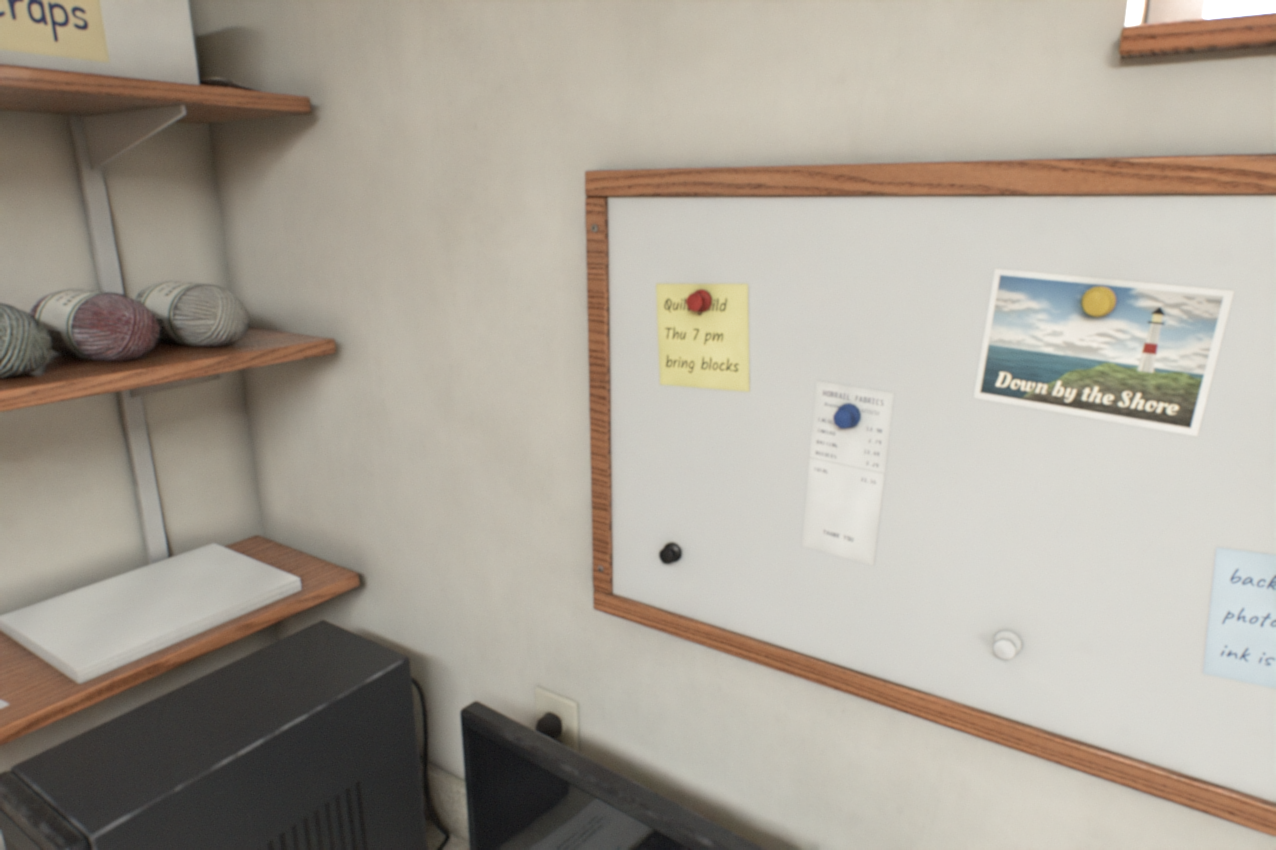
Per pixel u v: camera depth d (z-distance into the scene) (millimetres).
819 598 788
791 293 734
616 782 760
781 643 824
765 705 870
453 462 1060
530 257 911
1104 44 576
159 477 1212
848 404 722
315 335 1164
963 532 696
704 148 765
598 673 999
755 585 826
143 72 890
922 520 713
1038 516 659
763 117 726
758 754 890
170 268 1180
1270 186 528
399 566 1176
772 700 863
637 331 836
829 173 685
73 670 925
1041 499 655
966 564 701
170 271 1181
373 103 995
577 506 956
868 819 830
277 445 1283
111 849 747
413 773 1049
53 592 1119
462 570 1099
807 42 690
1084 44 583
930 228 656
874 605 757
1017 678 698
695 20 741
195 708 914
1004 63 613
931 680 742
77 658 943
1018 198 616
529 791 824
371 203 1037
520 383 963
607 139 821
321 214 1097
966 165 625
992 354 650
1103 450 622
